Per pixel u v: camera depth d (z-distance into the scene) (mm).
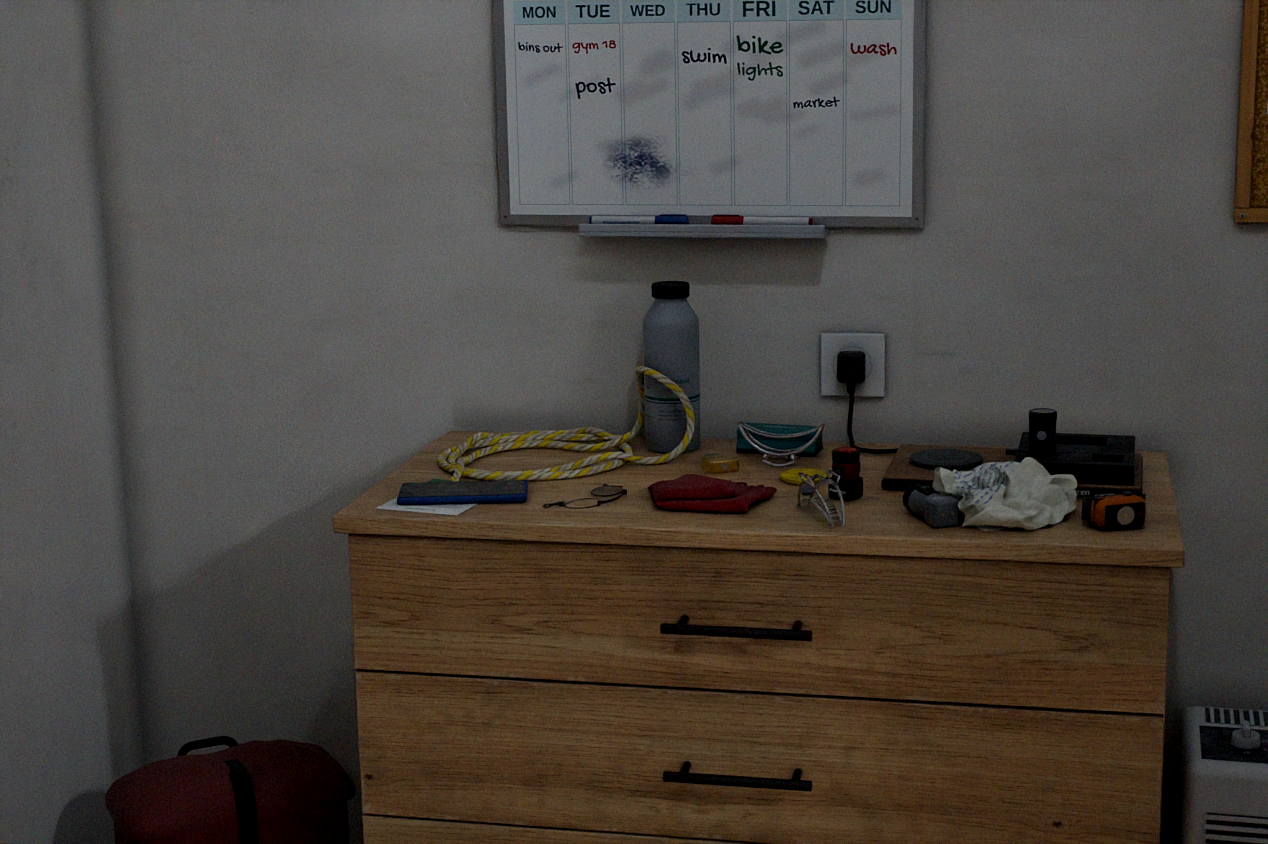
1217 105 2441
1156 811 2175
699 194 2588
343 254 2723
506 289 2684
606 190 2613
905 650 2196
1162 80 2449
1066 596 2145
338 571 2826
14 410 2566
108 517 2827
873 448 2569
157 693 2930
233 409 2807
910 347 2585
